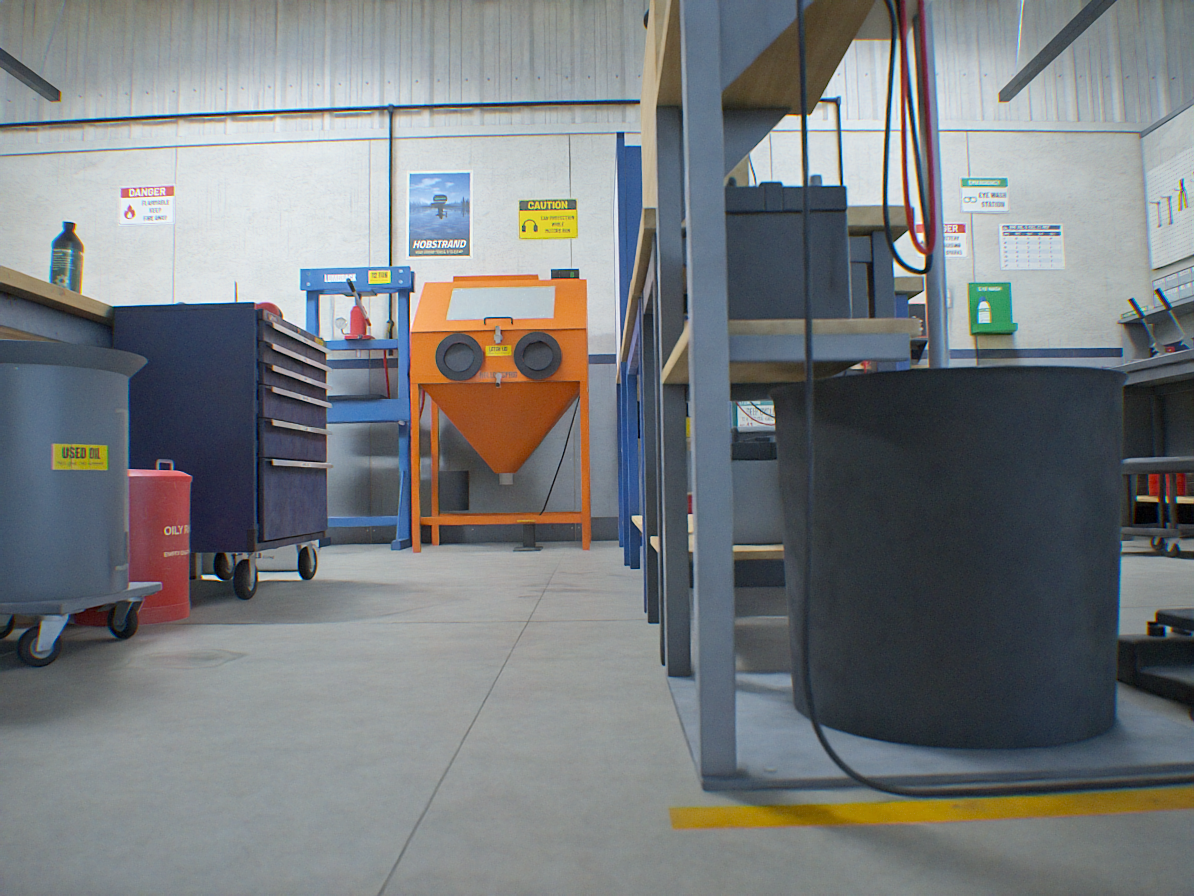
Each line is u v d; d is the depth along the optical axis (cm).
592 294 537.5
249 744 116.7
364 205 540.6
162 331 267.0
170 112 544.9
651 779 101.4
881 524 109.4
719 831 85.6
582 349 460.9
